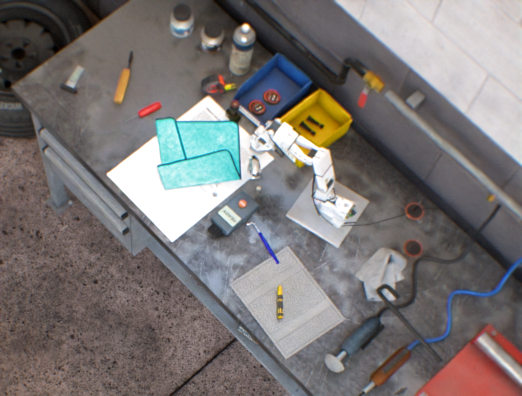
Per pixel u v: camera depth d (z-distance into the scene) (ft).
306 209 9.068
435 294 8.862
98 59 9.597
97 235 12.002
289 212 9.051
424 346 8.541
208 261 8.894
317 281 8.864
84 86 9.485
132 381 11.375
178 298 11.753
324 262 8.932
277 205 9.115
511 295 8.885
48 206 12.114
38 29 12.358
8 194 12.151
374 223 9.078
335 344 8.661
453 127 8.394
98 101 9.433
